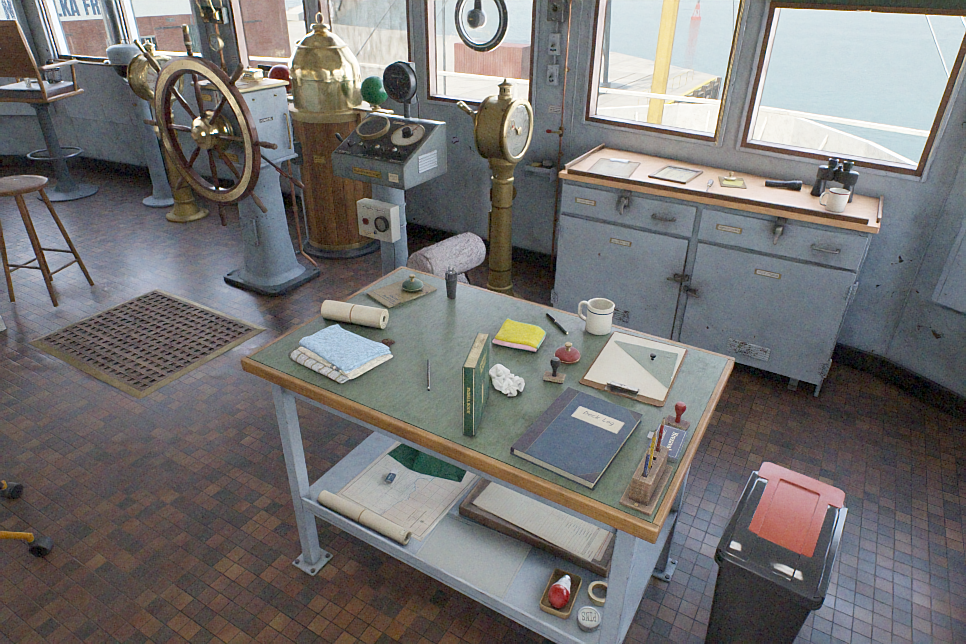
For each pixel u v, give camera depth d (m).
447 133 4.346
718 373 1.739
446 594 2.103
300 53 3.941
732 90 3.208
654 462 1.322
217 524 2.350
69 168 6.324
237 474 2.581
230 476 2.571
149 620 2.004
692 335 3.291
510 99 3.273
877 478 2.615
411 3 4.061
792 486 1.868
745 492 1.920
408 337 1.883
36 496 2.459
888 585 2.159
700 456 2.718
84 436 2.773
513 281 4.202
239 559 2.214
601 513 1.304
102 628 1.978
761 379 3.236
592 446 1.432
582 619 1.676
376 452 2.273
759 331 3.098
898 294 3.089
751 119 3.202
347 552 2.247
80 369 3.223
